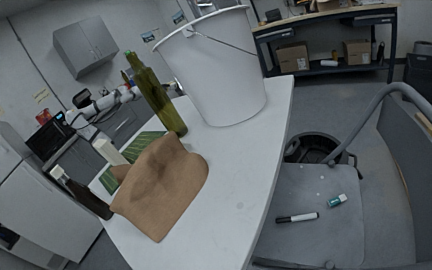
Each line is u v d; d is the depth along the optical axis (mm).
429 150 118
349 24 1037
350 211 320
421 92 663
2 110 758
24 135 981
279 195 478
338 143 810
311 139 1003
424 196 116
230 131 386
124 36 1939
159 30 2472
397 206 464
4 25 588
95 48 1373
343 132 1014
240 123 394
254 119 382
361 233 262
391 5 607
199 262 171
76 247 950
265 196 215
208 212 234
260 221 190
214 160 327
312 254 293
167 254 195
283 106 372
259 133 333
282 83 475
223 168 298
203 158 317
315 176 464
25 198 669
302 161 1021
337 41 1575
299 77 2044
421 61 709
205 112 404
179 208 262
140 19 2112
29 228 645
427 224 93
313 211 382
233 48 284
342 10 908
